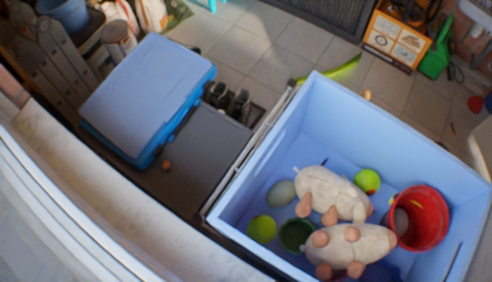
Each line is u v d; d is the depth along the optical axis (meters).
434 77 1.935
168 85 1.069
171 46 1.131
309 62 2.041
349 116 0.654
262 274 0.564
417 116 1.876
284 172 0.805
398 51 1.886
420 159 0.608
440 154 0.552
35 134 0.687
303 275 0.473
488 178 1.691
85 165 0.654
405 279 0.679
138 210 0.614
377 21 1.799
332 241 0.604
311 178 0.691
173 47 1.129
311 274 0.704
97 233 0.474
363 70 2.014
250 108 1.854
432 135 1.822
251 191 0.671
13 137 0.562
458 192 0.601
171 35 2.163
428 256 0.636
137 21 2.230
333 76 1.996
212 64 1.086
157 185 1.011
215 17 2.218
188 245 0.587
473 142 1.794
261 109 1.904
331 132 0.752
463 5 1.469
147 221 0.606
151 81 1.078
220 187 0.809
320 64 2.034
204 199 0.982
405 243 0.718
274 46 2.096
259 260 0.694
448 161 0.550
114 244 0.467
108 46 1.503
